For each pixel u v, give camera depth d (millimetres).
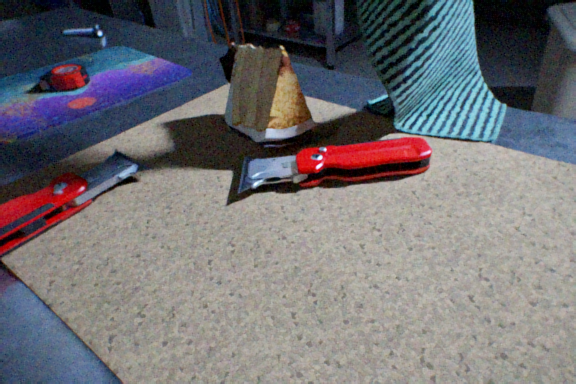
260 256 322
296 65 636
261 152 442
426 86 430
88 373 262
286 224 348
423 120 459
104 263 330
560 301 273
